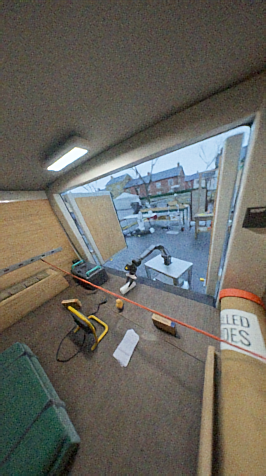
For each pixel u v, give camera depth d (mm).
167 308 810
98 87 269
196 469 331
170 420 408
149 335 670
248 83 291
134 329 714
